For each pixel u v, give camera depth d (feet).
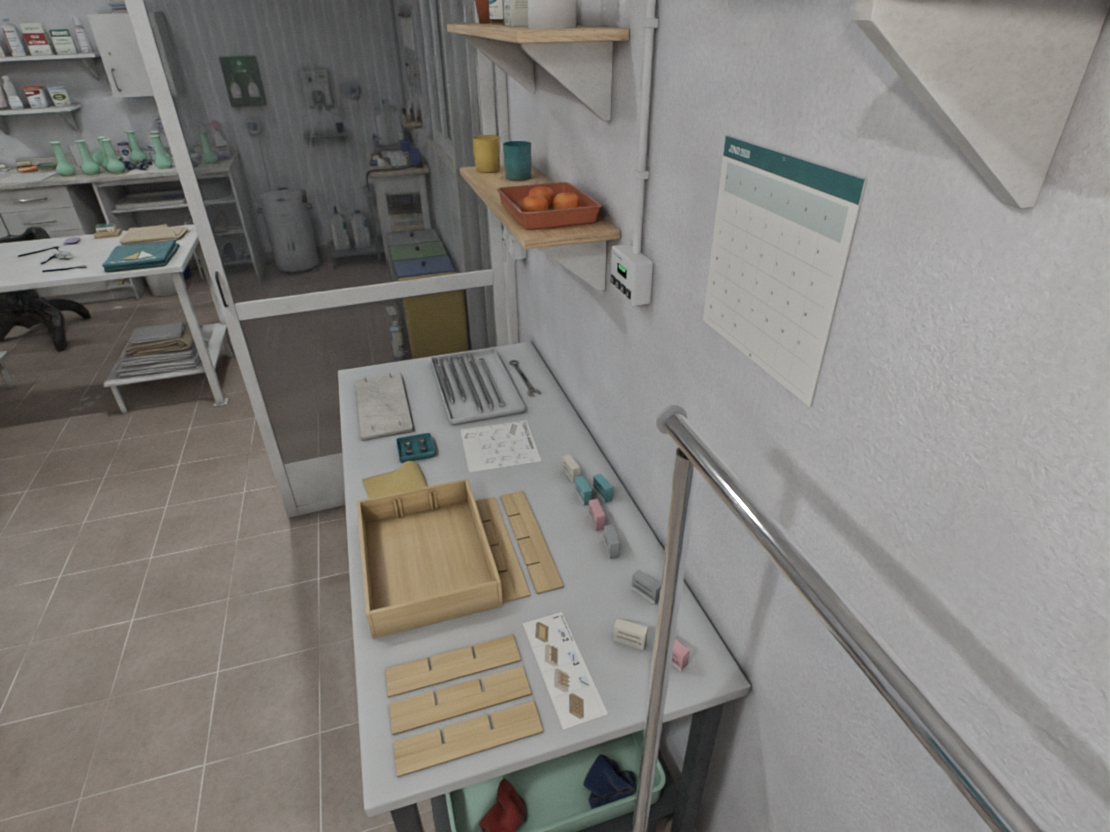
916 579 2.398
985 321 1.939
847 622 1.411
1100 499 1.700
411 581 4.491
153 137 14.177
